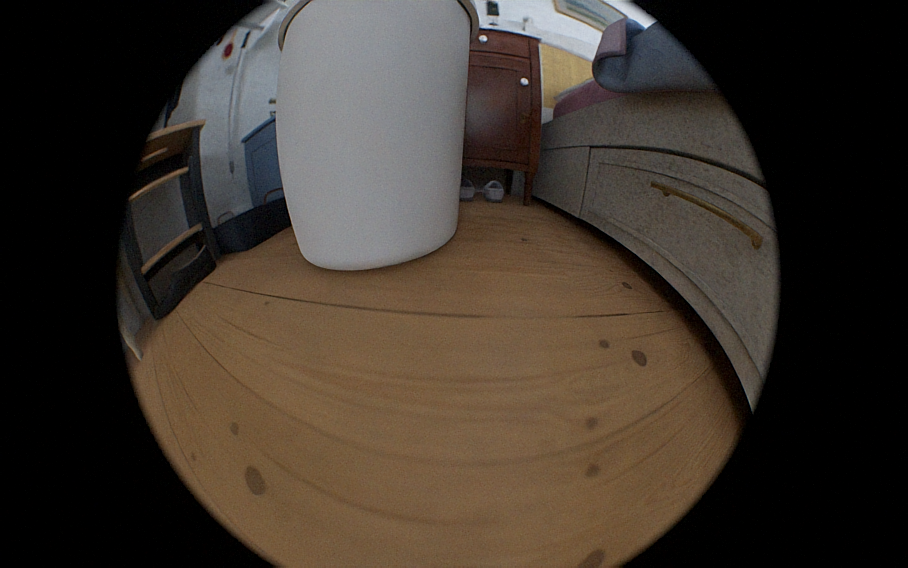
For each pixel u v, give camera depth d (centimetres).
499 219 44.4
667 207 14.2
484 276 22.2
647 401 7.1
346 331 14.6
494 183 72.2
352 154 13.8
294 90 8.0
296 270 23.4
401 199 18.4
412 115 13.8
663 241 16.3
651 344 11.5
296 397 8.8
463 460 7.1
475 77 37.8
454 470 6.6
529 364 12.3
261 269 24.0
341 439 7.3
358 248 19.5
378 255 20.7
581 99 29.4
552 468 5.9
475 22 9.4
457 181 24.4
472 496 5.2
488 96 41.8
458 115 18.0
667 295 18.1
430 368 12.2
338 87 9.2
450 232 27.3
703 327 10.2
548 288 20.2
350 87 9.6
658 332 12.5
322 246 19.0
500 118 46.1
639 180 19.2
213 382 6.3
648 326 13.6
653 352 10.7
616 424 6.8
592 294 19.1
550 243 32.4
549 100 56.8
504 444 7.7
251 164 42.8
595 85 20.9
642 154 16.3
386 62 8.9
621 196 25.1
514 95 40.3
